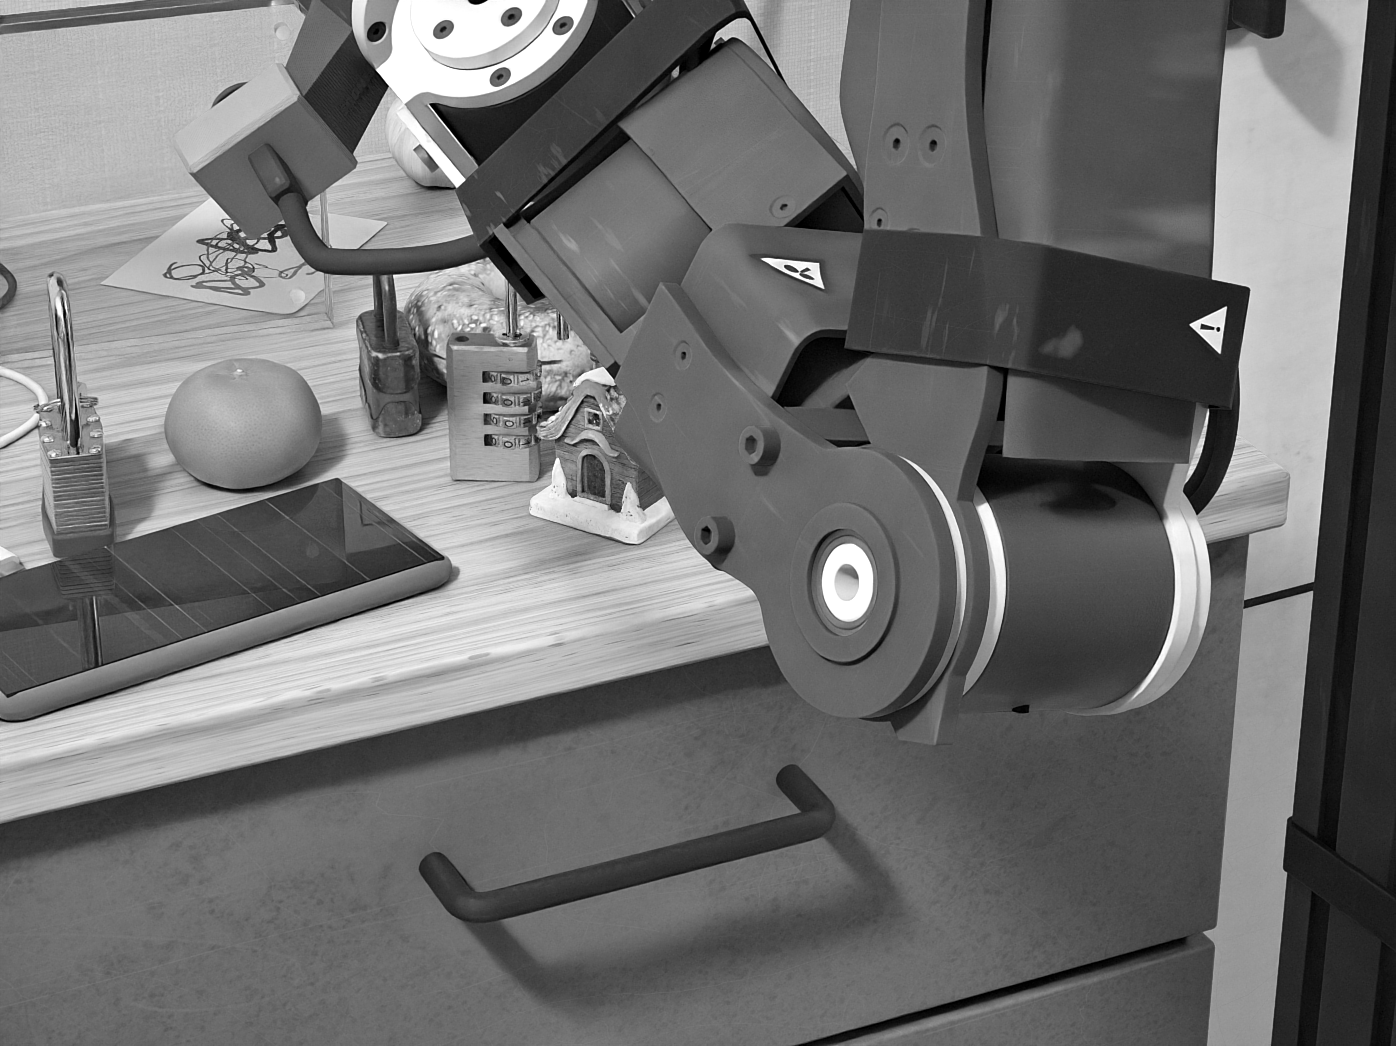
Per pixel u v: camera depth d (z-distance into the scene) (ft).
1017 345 2.393
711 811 3.847
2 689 3.452
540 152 2.842
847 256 2.667
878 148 2.485
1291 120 4.566
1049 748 4.020
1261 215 4.610
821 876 3.955
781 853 3.915
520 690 3.619
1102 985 4.219
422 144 2.937
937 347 2.422
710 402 2.583
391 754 3.633
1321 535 3.183
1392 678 3.145
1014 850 4.064
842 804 3.923
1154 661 2.554
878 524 2.431
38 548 3.784
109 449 3.996
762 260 2.601
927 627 2.398
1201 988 4.294
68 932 3.557
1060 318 2.401
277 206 3.010
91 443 3.742
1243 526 3.948
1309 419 4.802
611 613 3.656
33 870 3.507
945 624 2.398
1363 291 3.049
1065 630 2.475
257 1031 3.711
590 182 2.787
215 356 4.219
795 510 2.507
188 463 3.869
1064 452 2.431
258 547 3.715
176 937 3.616
